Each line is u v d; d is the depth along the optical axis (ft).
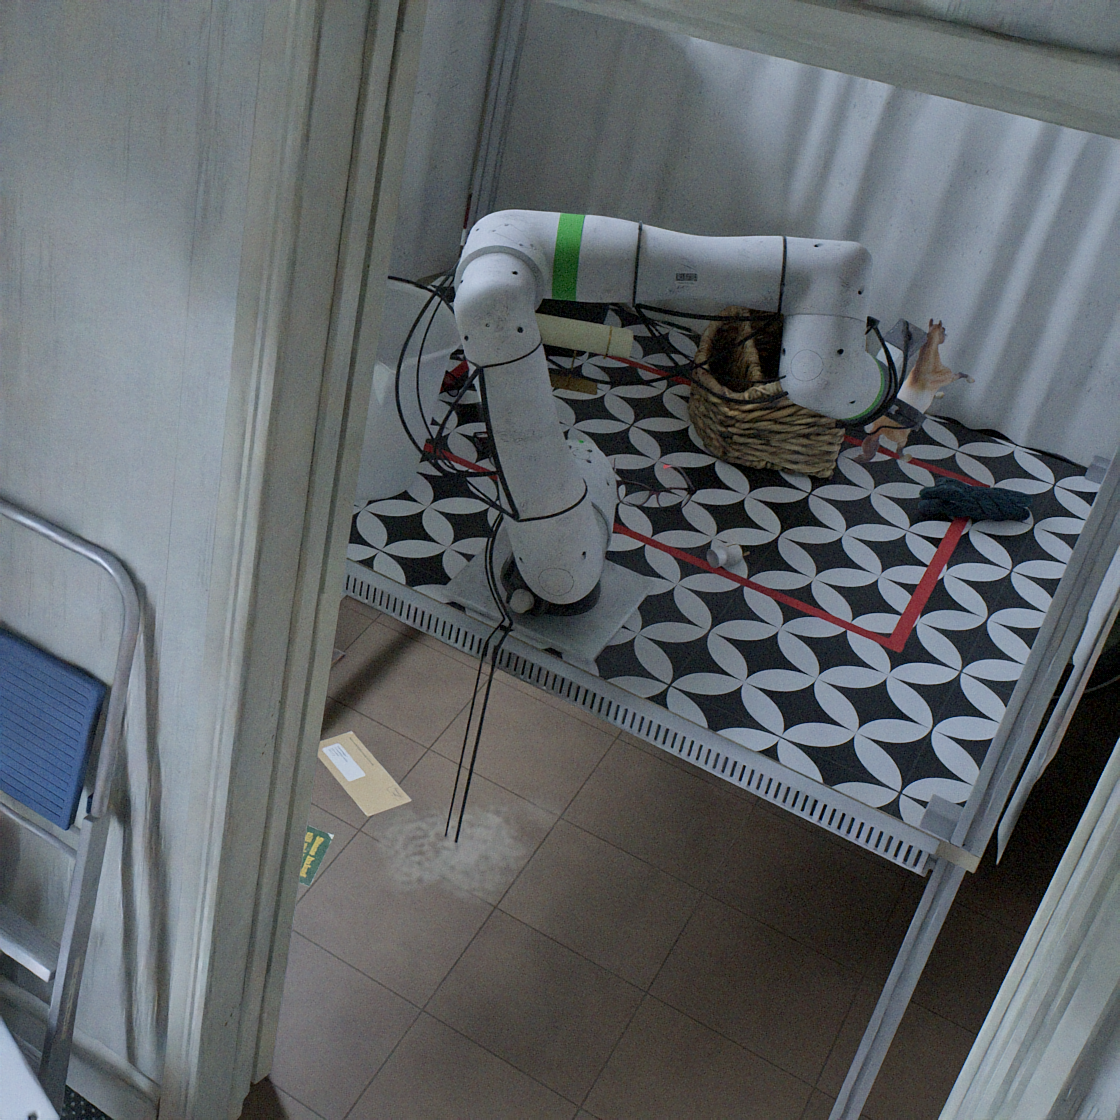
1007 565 8.935
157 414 6.760
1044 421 9.876
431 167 11.063
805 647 8.282
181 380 6.598
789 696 7.959
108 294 6.679
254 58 5.788
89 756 7.661
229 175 6.054
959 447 9.956
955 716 7.874
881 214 10.083
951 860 7.192
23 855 8.617
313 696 7.700
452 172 11.333
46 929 8.744
